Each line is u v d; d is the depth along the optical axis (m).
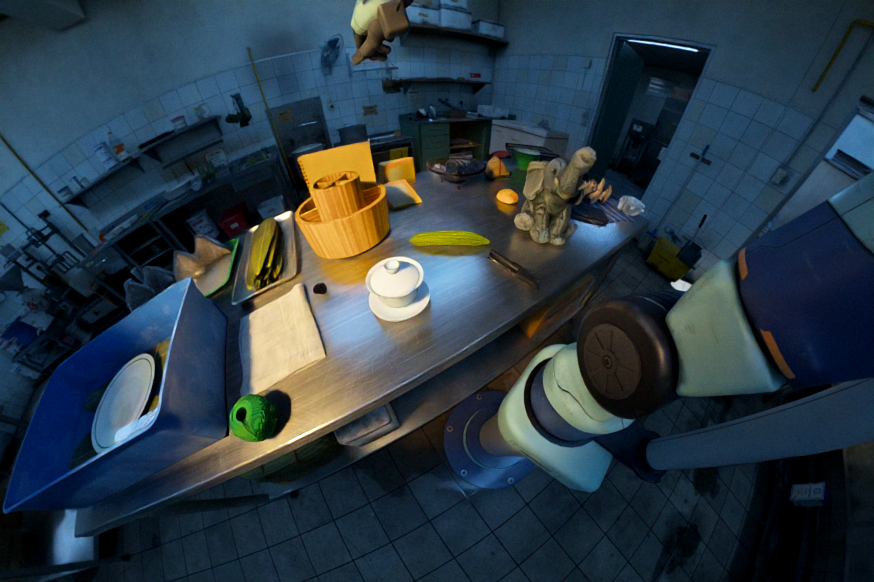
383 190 0.492
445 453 0.860
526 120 2.503
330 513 0.685
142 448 0.127
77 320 0.826
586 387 0.203
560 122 2.135
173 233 1.278
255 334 0.356
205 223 1.574
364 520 0.683
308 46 1.247
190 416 0.180
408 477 0.821
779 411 0.083
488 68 2.301
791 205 1.452
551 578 0.510
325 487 0.757
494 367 0.970
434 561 0.587
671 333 0.116
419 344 0.360
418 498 0.763
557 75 1.774
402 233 0.561
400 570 0.556
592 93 1.617
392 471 0.835
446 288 0.437
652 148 2.917
